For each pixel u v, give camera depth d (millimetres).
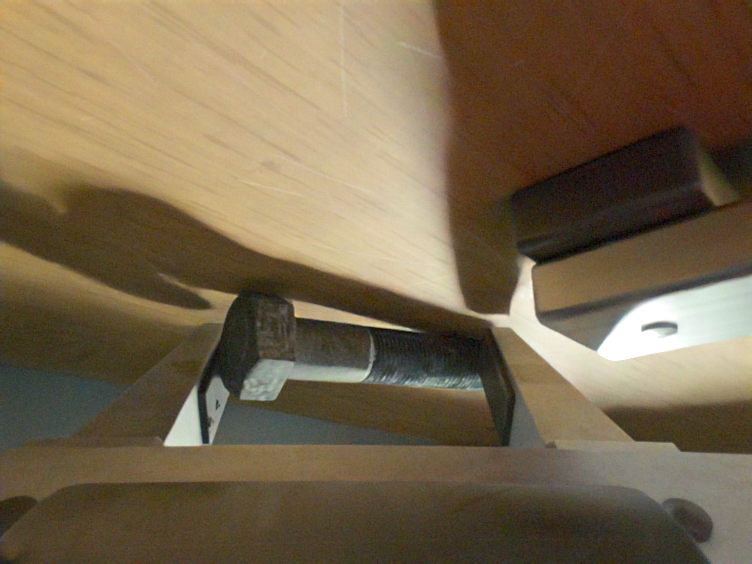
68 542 54
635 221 94
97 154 99
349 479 87
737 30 76
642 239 94
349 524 56
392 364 161
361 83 83
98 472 88
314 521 56
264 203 113
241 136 94
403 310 164
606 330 105
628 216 93
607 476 90
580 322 101
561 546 54
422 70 81
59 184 108
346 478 87
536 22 74
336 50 78
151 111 89
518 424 139
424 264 137
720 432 326
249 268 140
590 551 54
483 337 168
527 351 156
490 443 377
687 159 89
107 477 87
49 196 112
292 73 82
